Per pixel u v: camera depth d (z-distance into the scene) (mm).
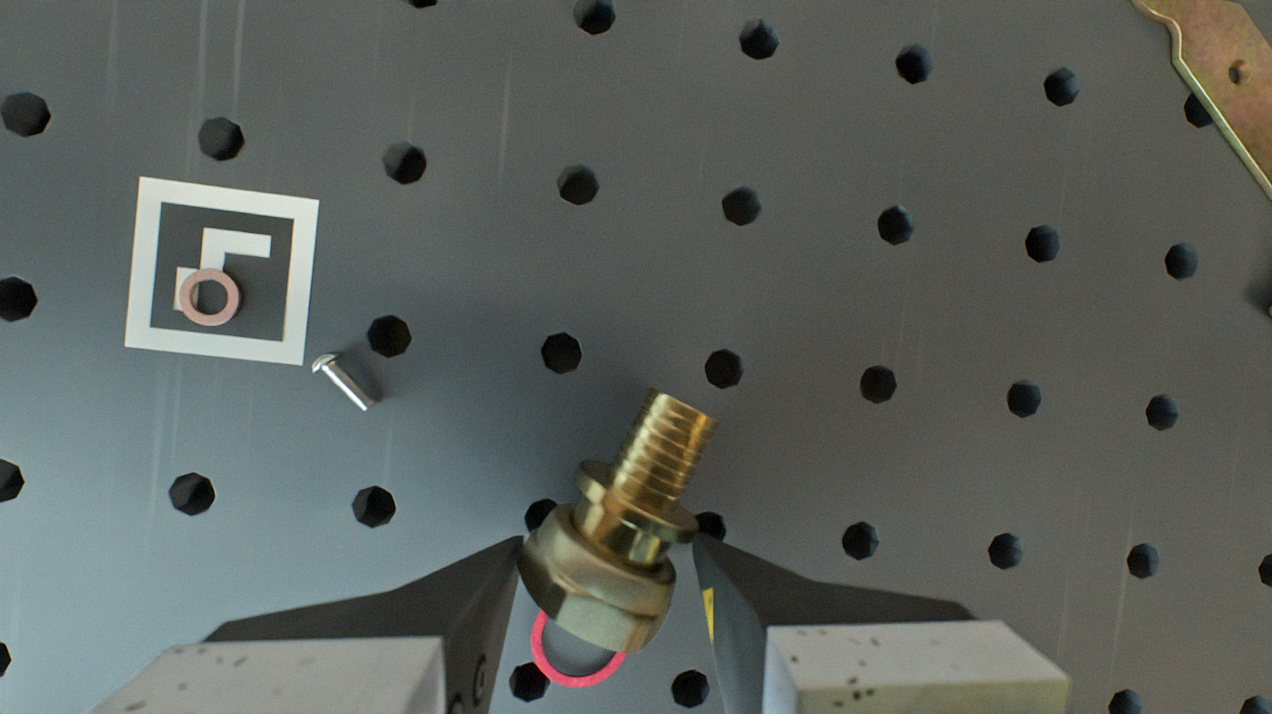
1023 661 63
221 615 131
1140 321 151
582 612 100
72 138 125
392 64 130
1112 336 150
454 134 132
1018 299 147
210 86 127
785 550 144
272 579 132
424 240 133
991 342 147
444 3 131
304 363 131
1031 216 147
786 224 141
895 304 144
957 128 144
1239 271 153
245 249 129
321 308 131
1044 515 150
